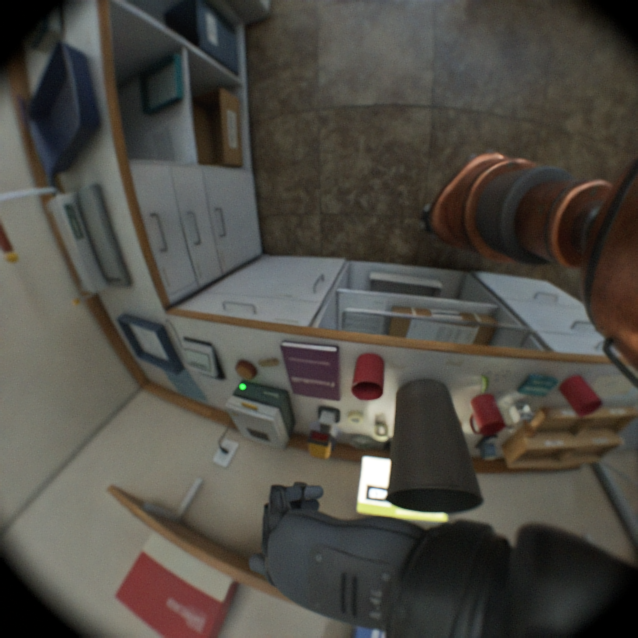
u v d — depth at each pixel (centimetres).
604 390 39.5
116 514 46.2
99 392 77.2
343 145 97.7
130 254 55.5
